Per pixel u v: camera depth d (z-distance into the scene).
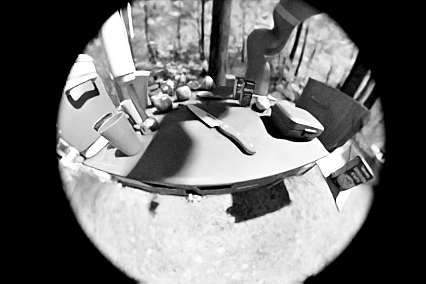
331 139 0.232
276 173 0.147
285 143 0.207
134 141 0.142
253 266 0.252
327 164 0.299
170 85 0.371
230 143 0.197
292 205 0.655
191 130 0.221
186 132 0.215
